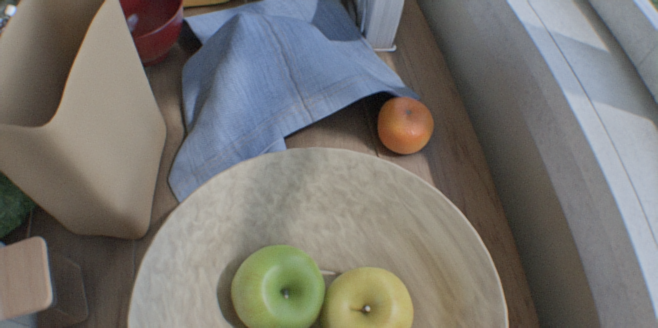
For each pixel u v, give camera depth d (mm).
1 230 318
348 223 362
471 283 306
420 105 428
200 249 318
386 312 279
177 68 486
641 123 314
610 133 302
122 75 304
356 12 557
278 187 345
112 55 282
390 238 355
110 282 345
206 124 383
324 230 363
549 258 396
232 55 376
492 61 480
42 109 306
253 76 385
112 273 350
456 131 470
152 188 384
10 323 306
